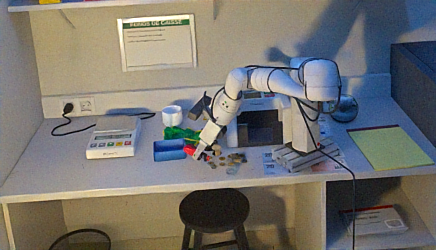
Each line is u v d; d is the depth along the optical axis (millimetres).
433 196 1963
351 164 1863
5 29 1986
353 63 2376
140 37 2299
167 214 2521
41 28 2278
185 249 2327
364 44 2355
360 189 2301
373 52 2366
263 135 2055
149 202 2501
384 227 2011
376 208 2125
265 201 2524
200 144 1785
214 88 2350
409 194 2209
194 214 2145
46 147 2100
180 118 2201
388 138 2009
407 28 2343
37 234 2127
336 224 2085
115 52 2320
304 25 2321
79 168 1934
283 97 2051
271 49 2344
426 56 2172
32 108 2228
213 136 1744
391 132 2053
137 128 2122
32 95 2238
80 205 2490
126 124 2128
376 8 2313
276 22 2312
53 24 2276
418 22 2338
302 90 1439
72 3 2011
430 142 1980
